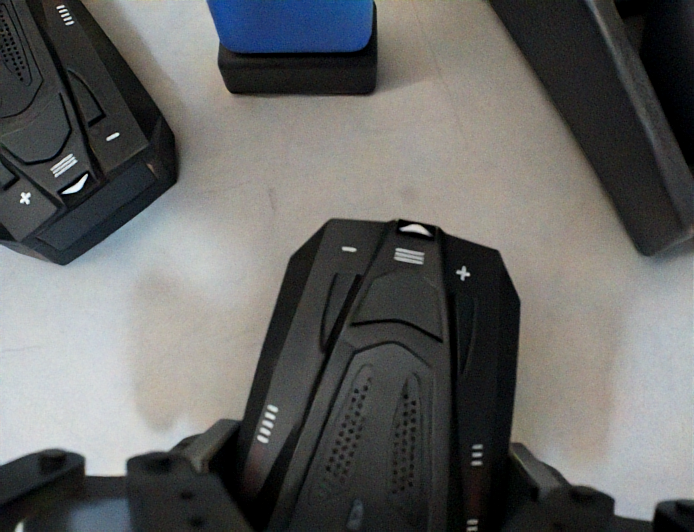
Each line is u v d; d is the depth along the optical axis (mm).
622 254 168
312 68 165
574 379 159
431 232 137
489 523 122
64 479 92
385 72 182
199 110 178
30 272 166
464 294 135
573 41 150
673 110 143
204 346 161
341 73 167
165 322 162
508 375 134
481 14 188
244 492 123
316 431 123
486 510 123
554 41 159
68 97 144
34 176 139
